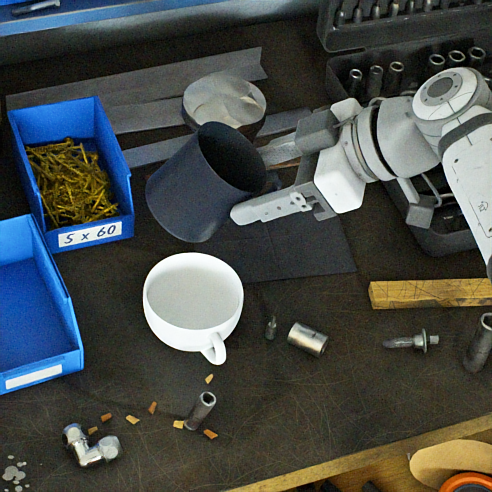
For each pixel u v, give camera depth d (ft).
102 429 3.732
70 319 3.803
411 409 3.903
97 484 3.601
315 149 3.468
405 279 4.280
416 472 5.605
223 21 5.198
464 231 4.256
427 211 3.551
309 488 5.571
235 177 3.806
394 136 3.308
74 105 4.392
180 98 4.684
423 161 3.367
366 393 3.928
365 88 4.877
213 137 3.744
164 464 3.671
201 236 3.727
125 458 3.671
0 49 4.864
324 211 3.470
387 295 4.152
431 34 4.982
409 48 4.961
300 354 4.007
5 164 4.459
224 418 3.806
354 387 3.939
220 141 3.763
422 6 4.996
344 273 4.269
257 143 4.675
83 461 3.591
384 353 4.046
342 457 3.768
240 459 3.711
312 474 3.778
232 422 3.799
